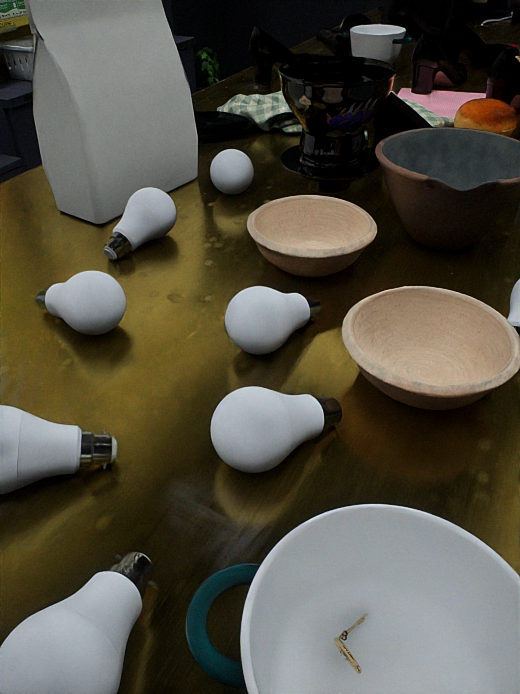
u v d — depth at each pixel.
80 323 0.505
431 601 0.295
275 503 0.383
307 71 0.774
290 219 0.656
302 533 0.273
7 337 0.537
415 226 0.630
